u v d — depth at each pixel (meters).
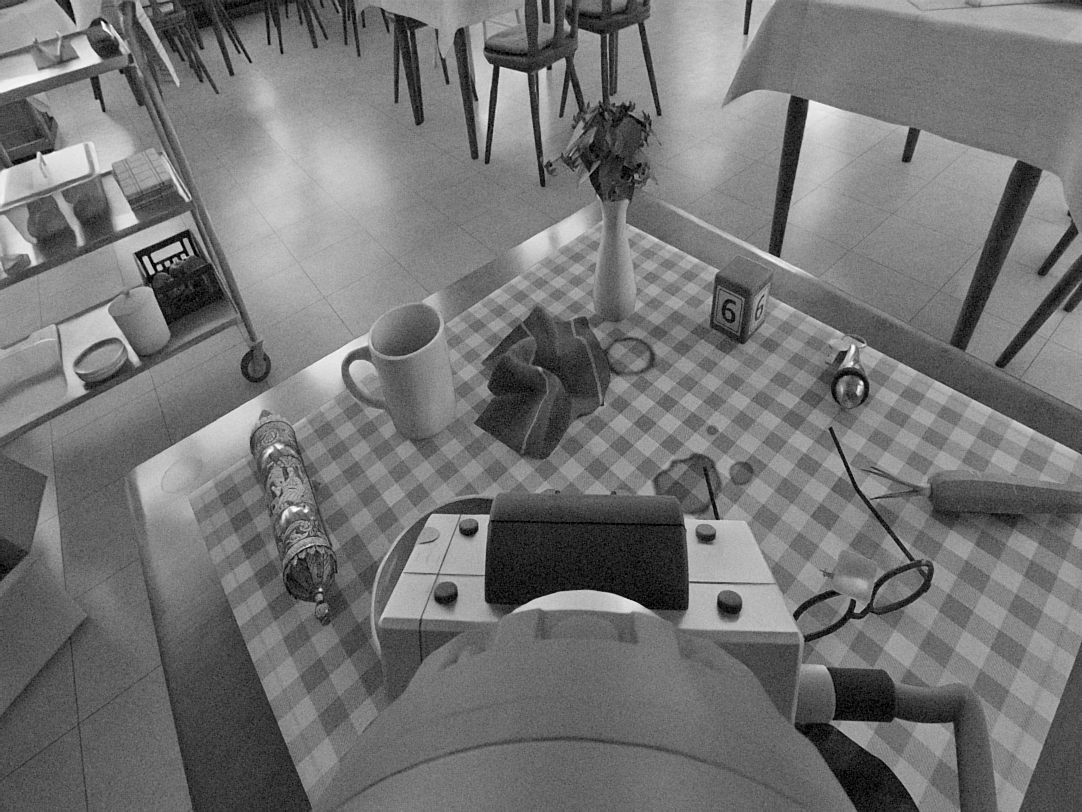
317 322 2.178
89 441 1.855
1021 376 1.659
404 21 3.131
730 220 2.382
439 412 0.600
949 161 2.541
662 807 0.056
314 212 2.799
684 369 0.649
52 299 2.487
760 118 3.036
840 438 0.563
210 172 3.270
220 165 3.325
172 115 4.038
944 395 0.586
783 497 0.524
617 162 0.578
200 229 2.051
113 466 1.769
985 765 0.123
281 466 0.545
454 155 3.088
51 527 1.628
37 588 1.306
